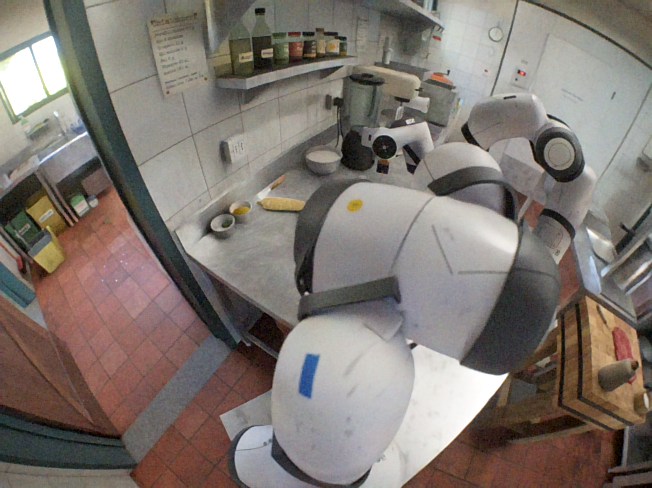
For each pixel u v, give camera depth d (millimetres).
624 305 623
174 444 1066
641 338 1009
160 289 1711
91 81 324
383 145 631
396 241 146
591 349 544
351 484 198
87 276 1756
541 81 1701
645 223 466
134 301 1633
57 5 180
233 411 621
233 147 747
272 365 1408
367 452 133
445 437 566
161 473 948
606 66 1066
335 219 178
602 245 885
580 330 646
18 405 479
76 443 671
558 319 826
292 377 133
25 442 404
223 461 1043
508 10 1421
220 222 860
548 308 99
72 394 927
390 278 142
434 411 618
